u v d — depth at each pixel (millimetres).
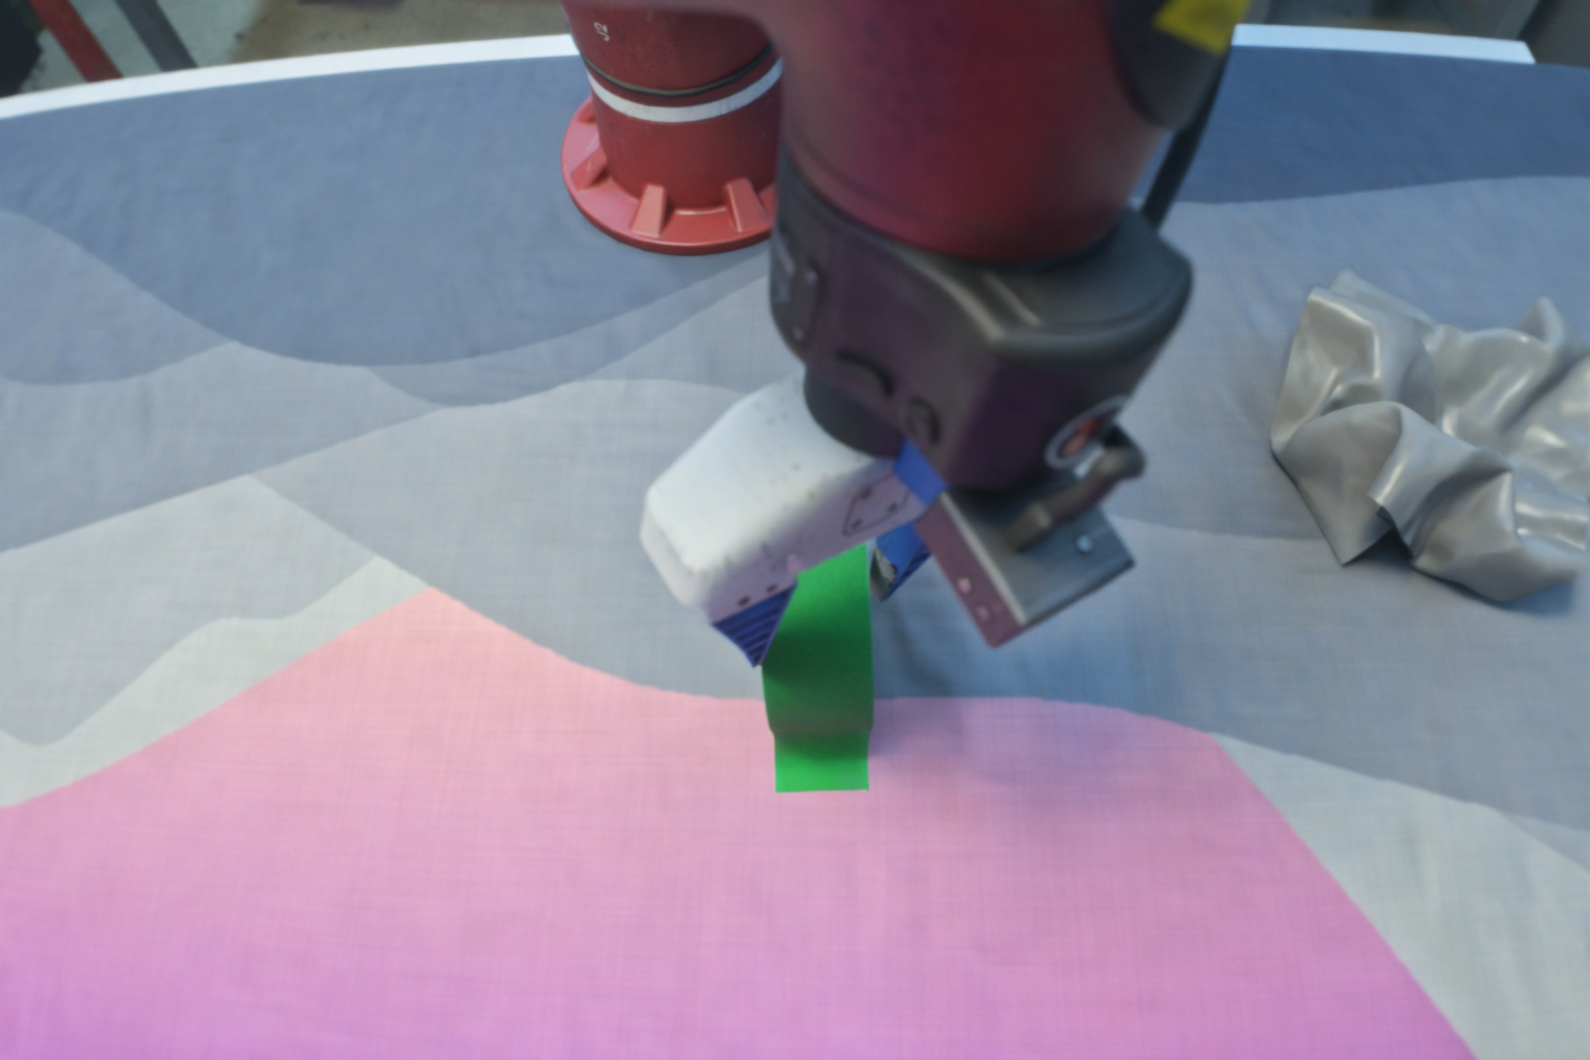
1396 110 684
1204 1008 422
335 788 489
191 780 493
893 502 302
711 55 551
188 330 640
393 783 489
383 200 686
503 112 723
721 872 462
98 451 597
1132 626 509
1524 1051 400
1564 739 466
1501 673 485
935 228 192
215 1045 431
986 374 196
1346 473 502
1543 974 415
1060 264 203
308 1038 432
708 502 280
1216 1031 417
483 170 694
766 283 630
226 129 738
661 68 552
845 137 186
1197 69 169
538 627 526
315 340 628
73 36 1464
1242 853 453
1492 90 694
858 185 192
